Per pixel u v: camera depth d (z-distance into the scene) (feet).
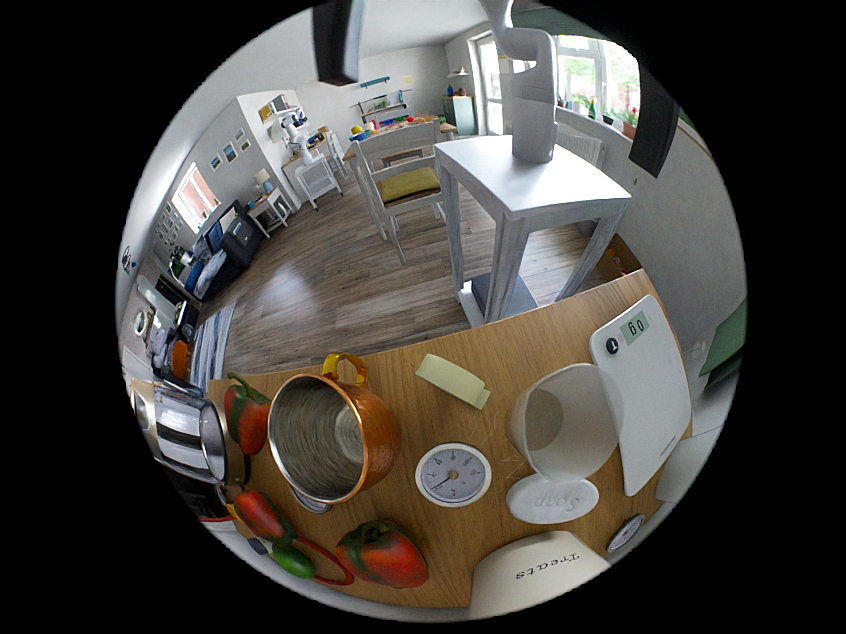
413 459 0.484
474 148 1.227
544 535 0.223
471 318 3.026
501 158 1.075
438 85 8.144
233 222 5.041
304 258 5.399
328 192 7.828
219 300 5.950
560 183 0.854
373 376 0.641
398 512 0.384
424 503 0.399
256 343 4.120
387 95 7.942
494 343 0.630
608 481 0.274
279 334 4.107
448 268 4.156
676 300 1.875
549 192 0.812
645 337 0.441
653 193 1.781
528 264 3.881
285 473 0.252
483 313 2.883
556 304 0.653
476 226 4.685
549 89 0.517
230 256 5.238
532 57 0.359
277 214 6.409
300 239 6.094
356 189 7.159
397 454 0.402
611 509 0.183
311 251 5.493
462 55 4.721
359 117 9.322
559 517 0.229
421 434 0.524
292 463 0.305
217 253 5.722
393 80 7.313
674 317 1.969
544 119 0.716
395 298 4.004
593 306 0.614
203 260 5.790
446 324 3.543
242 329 4.528
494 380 0.571
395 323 3.723
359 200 6.517
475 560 0.229
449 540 0.304
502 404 0.530
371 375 0.643
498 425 0.500
